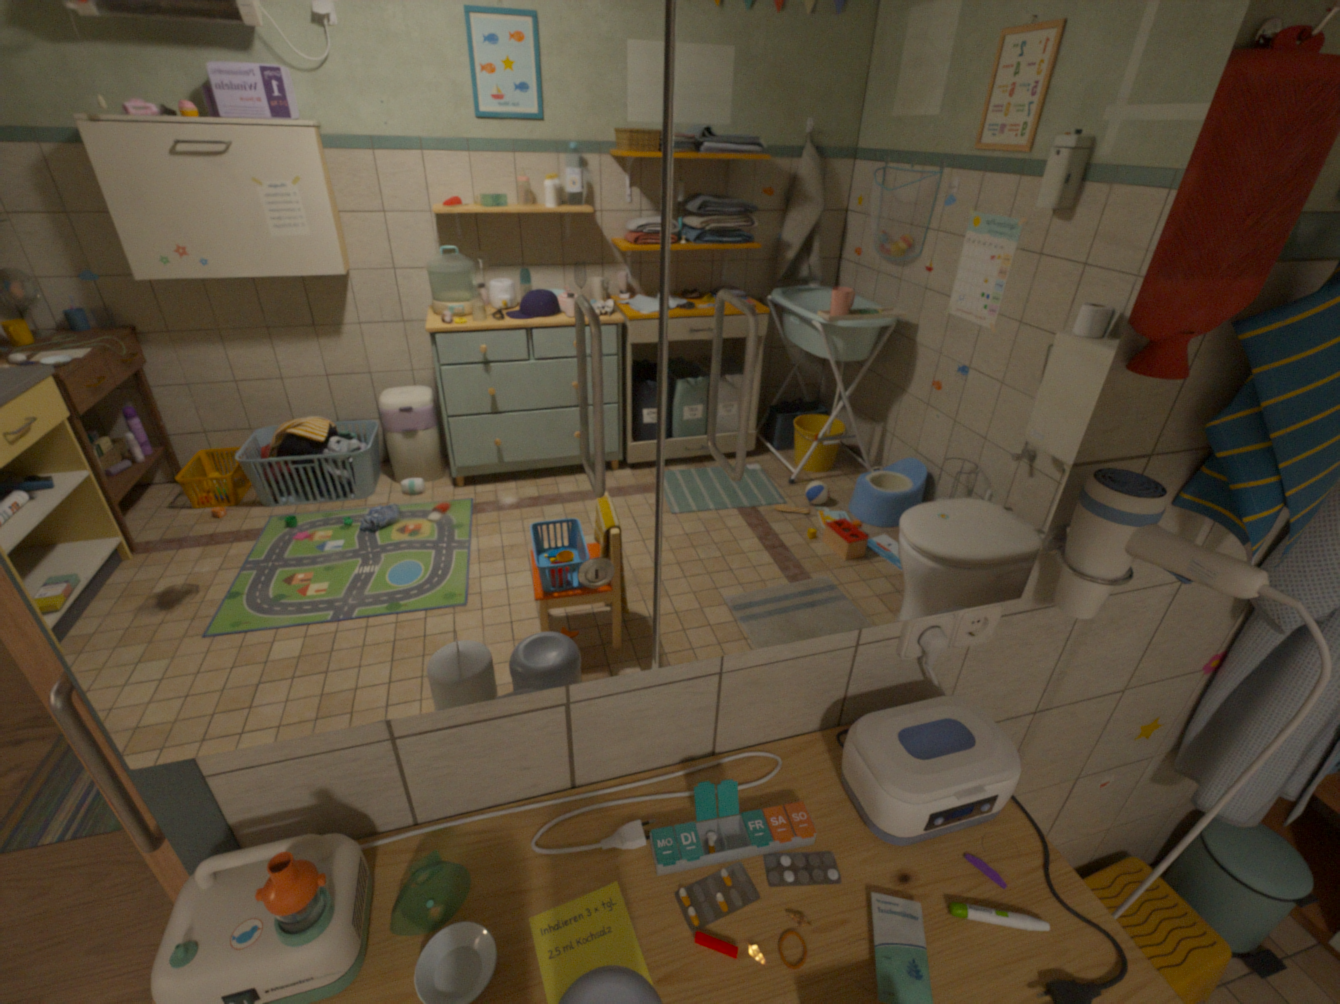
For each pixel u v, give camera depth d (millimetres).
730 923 723
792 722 940
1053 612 991
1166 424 854
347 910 647
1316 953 1500
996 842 815
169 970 590
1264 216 655
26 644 608
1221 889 1434
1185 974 1303
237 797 718
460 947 691
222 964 595
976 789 768
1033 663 1046
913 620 886
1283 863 1398
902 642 909
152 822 751
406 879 755
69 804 1731
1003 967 692
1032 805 1304
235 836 745
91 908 1511
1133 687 1184
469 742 777
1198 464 914
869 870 779
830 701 941
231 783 706
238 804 723
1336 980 1452
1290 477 797
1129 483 783
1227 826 1475
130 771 658
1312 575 999
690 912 725
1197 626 1138
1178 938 1362
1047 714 1140
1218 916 1455
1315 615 1007
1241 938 1448
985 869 777
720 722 893
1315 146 631
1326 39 640
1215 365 824
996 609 924
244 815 734
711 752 921
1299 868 1396
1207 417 869
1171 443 875
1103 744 1260
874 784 782
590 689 791
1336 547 969
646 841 803
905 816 762
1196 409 855
